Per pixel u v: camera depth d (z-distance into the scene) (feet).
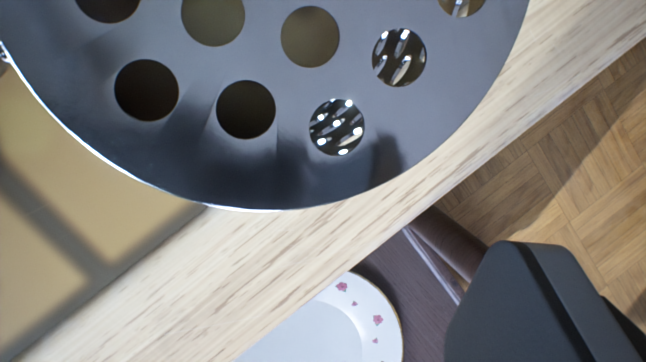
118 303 0.681
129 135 0.256
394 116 0.280
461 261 1.450
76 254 0.658
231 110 0.655
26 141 0.615
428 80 0.279
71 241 0.653
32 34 0.237
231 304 0.713
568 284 0.201
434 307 2.876
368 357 2.839
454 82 0.282
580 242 3.479
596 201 3.427
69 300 0.670
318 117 0.552
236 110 0.656
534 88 0.727
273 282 0.718
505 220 3.323
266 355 2.719
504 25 0.280
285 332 2.710
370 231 0.729
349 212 0.716
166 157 0.262
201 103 0.259
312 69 0.266
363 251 0.737
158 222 0.669
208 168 0.267
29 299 0.660
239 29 0.634
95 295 0.685
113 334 0.689
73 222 0.648
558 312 0.189
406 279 2.798
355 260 0.739
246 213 0.687
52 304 0.667
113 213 0.655
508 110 0.727
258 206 0.277
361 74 0.271
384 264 2.750
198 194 0.269
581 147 3.308
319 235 0.715
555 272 0.205
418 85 0.279
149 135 0.258
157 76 0.627
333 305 2.728
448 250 1.517
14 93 0.601
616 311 0.216
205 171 0.267
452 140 0.721
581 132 3.282
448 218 1.638
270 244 0.704
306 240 0.713
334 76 0.269
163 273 0.683
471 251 1.436
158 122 0.257
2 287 0.650
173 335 0.707
